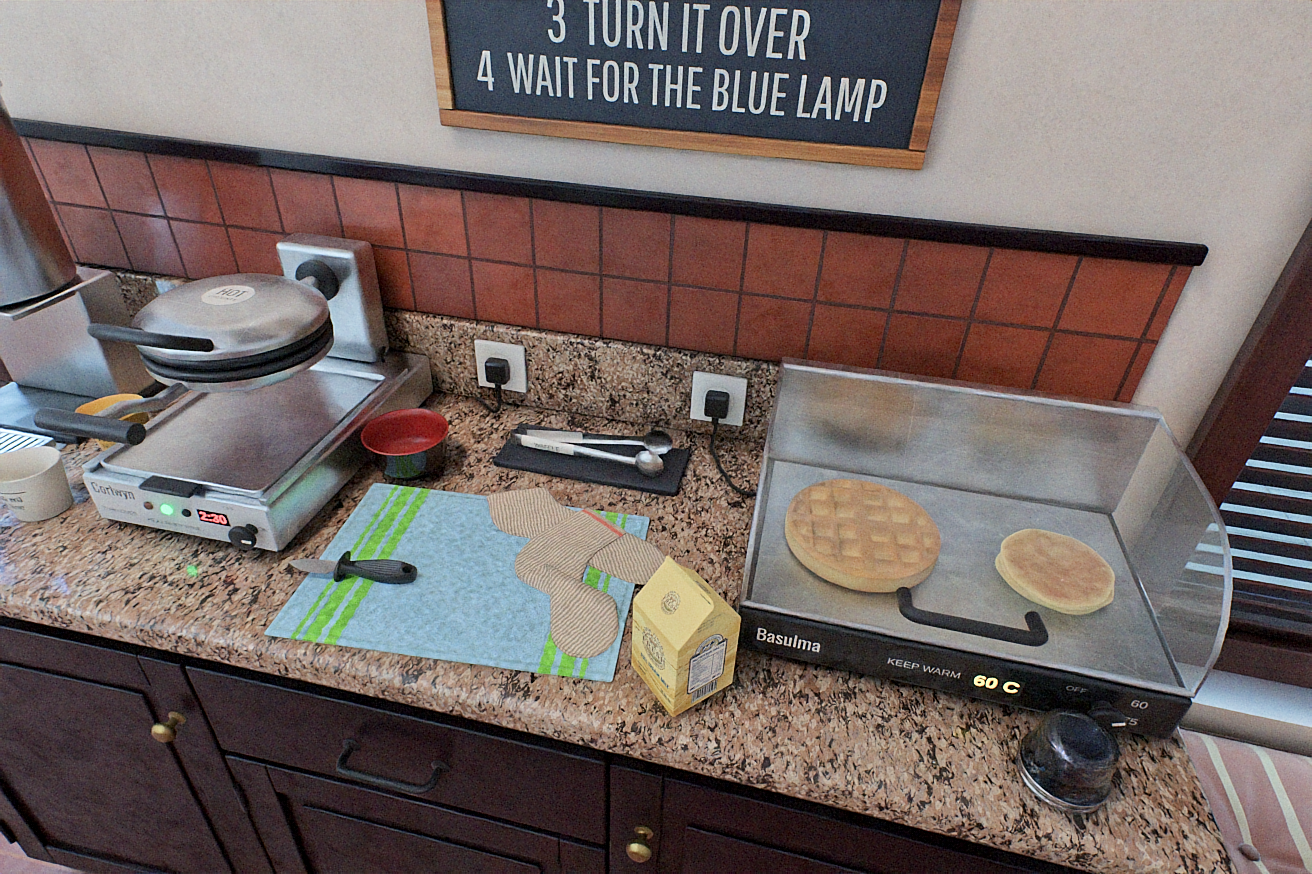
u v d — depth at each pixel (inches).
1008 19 34.05
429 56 40.71
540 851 39.46
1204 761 49.30
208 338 35.35
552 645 33.88
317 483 39.67
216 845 48.59
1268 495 41.58
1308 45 32.36
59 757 46.64
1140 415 35.11
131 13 43.37
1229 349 39.39
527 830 38.78
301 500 38.59
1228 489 41.77
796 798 32.95
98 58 45.32
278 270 49.93
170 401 35.81
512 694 31.93
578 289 45.57
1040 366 41.61
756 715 31.46
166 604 35.46
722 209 40.57
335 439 40.81
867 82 36.04
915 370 43.38
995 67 35.10
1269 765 49.27
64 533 39.18
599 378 47.99
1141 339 39.66
